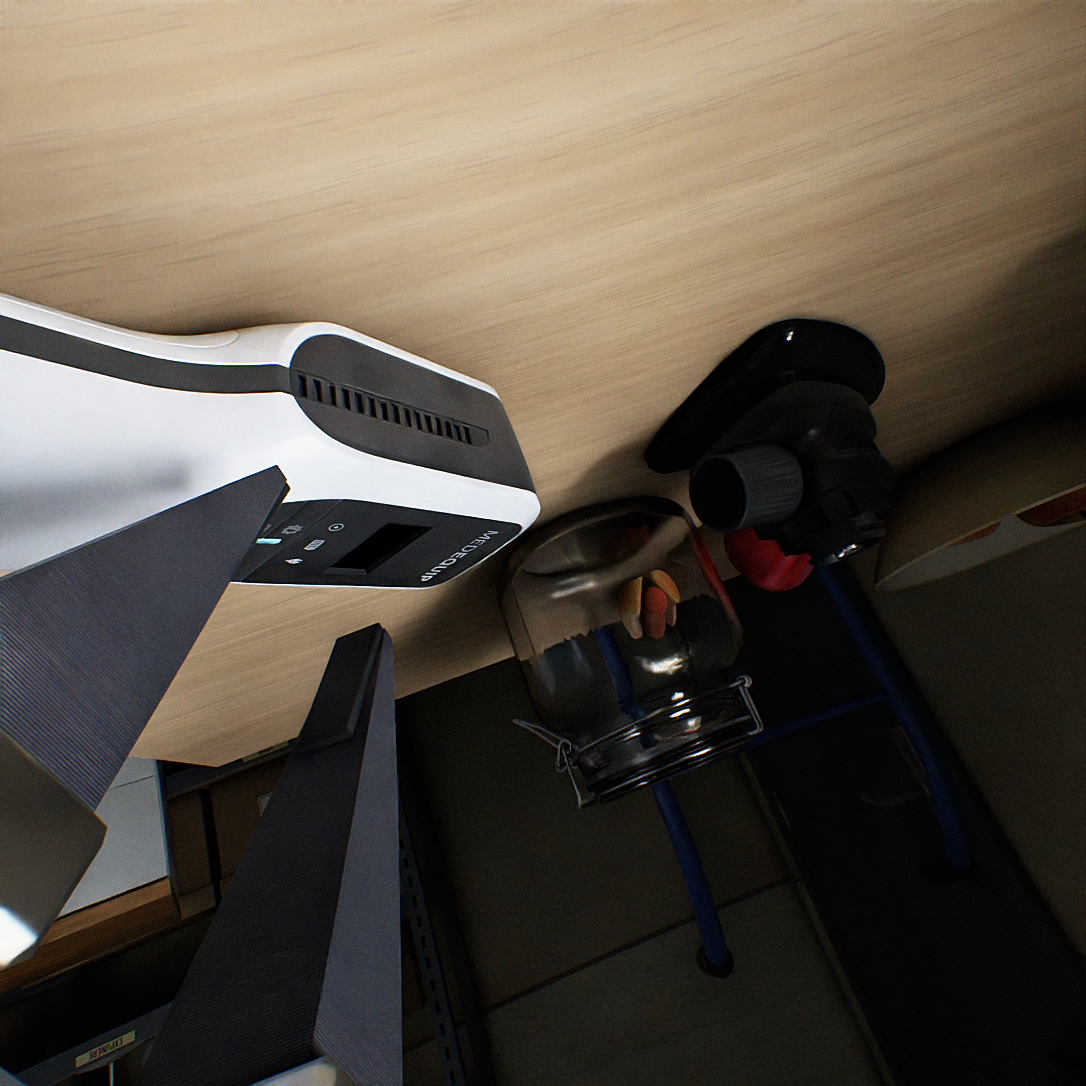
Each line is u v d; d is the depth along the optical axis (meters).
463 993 1.907
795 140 0.207
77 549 0.079
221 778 1.747
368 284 0.197
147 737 0.494
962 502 0.508
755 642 1.658
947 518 0.512
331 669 0.145
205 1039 0.090
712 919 0.841
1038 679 0.845
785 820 1.868
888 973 1.587
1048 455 0.491
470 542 0.230
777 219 0.234
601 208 0.202
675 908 1.992
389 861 0.116
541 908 1.991
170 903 1.082
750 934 1.973
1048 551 0.767
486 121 0.167
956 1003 1.335
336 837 0.108
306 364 0.176
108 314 0.180
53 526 0.143
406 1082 1.870
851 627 0.930
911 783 1.199
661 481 0.402
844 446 0.309
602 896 2.001
